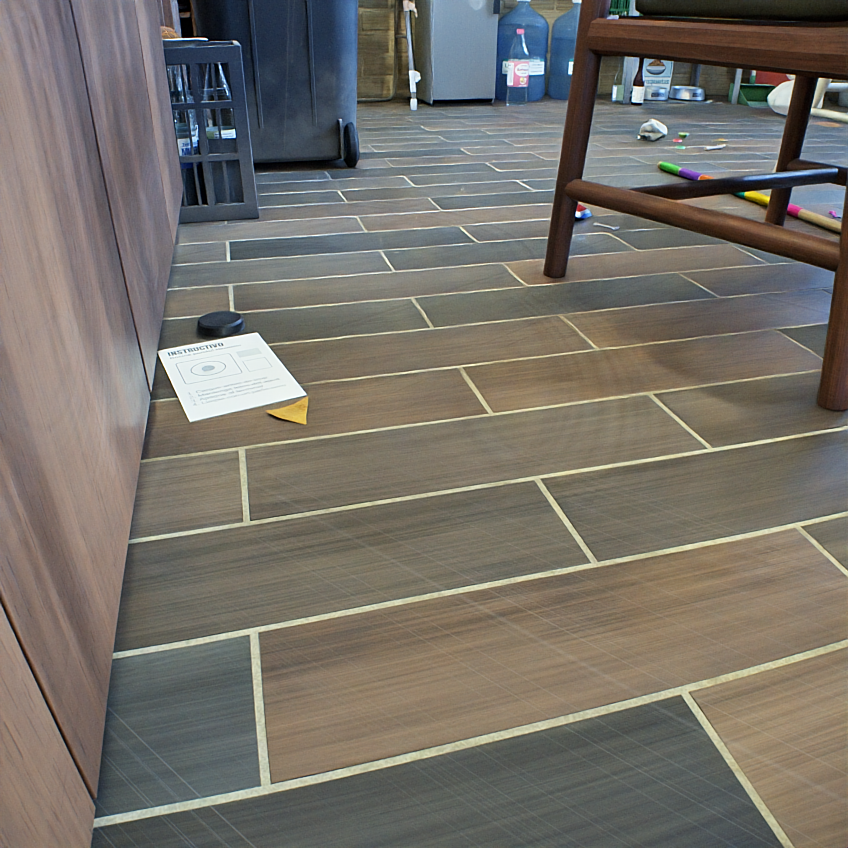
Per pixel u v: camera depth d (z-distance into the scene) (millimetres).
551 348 981
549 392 867
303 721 465
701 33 865
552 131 2702
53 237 398
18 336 317
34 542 303
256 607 554
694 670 502
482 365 933
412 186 1865
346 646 520
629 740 453
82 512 387
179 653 514
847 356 799
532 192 1805
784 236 834
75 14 522
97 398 460
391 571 590
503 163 2138
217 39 1796
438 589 572
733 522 648
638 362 941
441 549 614
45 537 319
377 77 3601
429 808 414
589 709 475
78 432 402
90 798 320
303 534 631
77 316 434
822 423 803
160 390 868
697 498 680
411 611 551
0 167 315
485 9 3189
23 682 264
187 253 1349
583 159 1135
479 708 475
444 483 699
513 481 704
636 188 1085
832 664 503
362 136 2576
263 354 956
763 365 934
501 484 700
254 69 1851
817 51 743
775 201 1418
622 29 974
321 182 1899
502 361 946
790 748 444
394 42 3367
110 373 511
